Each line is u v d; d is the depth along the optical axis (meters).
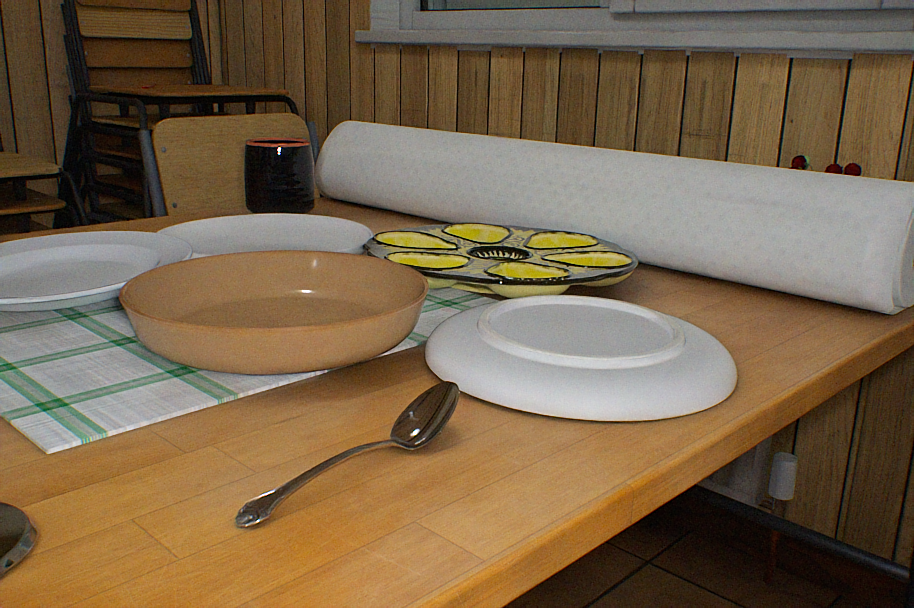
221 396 0.485
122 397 0.480
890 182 0.689
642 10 1.719
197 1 2.562
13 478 0.393
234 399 0.488
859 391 1.489
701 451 0.444
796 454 1.589
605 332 0.555
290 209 0.983
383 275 0.645
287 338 0.486
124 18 2.270
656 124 1.662
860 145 1.411
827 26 1.503
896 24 1.427
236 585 0.319
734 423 0.473
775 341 0.613
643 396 0.472
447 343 0.535
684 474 0.436
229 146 1.481
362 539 0.351
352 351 0.511
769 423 0.502
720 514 1.718
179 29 2.382
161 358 0.541
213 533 0.353
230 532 0.354
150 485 0.390
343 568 0.331
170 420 0.458
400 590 0.319
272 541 0.348
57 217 2.265
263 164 0.966
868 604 1.540
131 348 0.558
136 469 0.404
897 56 1.349
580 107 1.776
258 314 0.612
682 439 0.451
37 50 2.272
